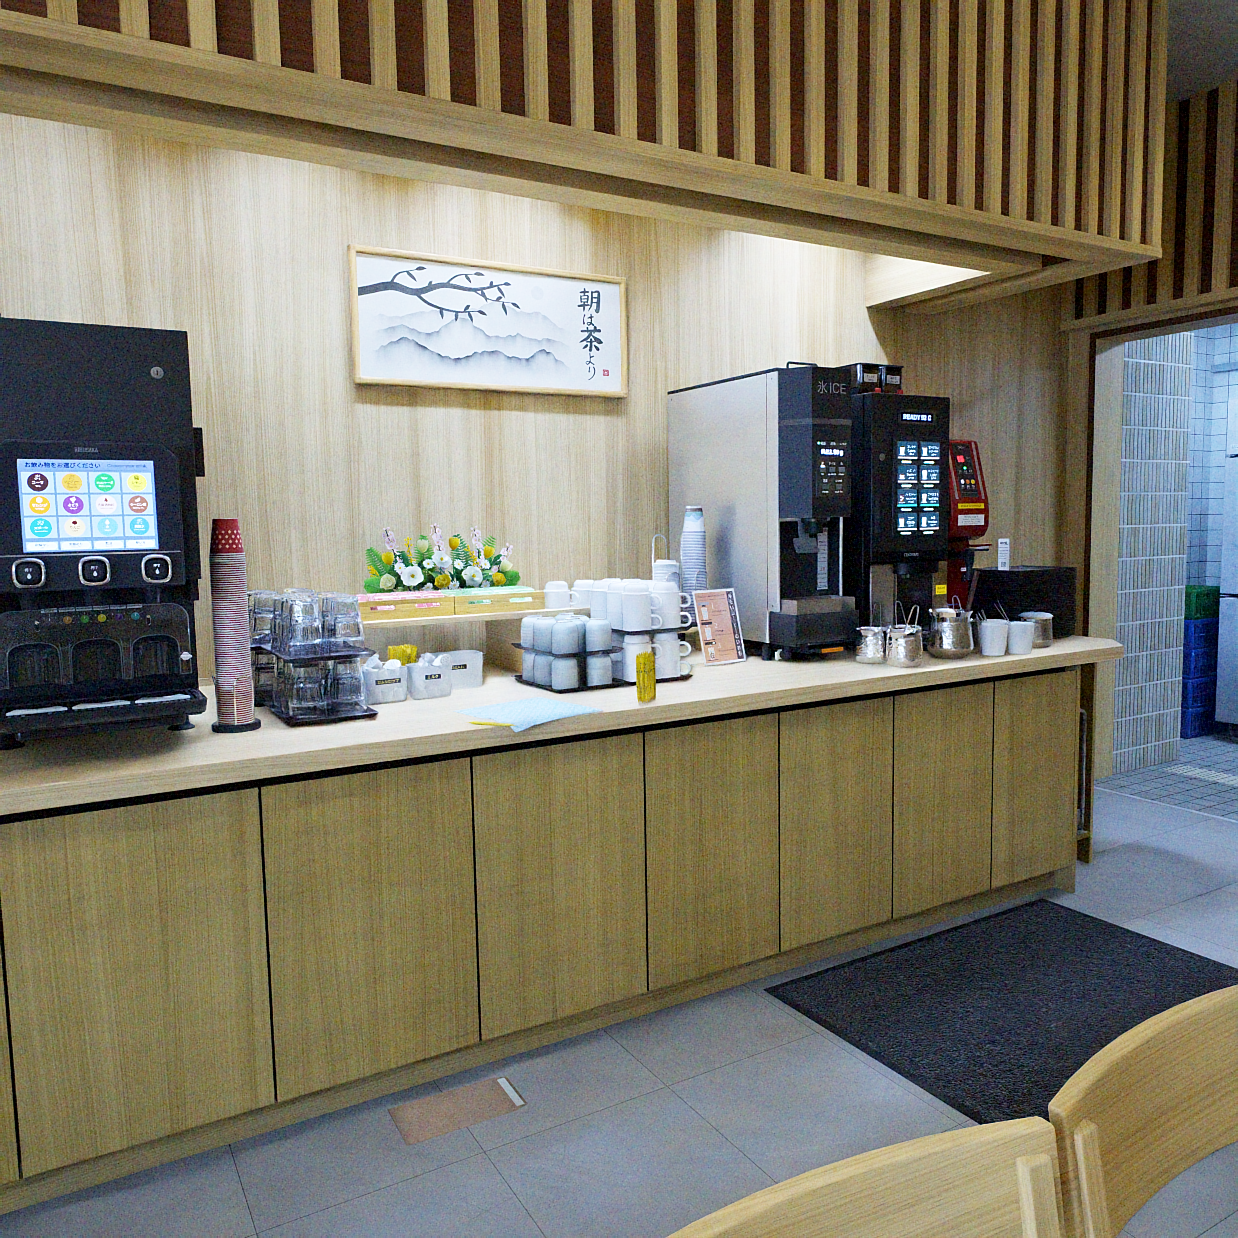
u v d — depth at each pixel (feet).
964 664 9.891
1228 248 13.156
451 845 7.291
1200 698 18.564
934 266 12.252
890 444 10.596
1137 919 10.357
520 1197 6.264
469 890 7.389
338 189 9.755
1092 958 9.439
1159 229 10.961
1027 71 9.720
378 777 6.976
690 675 9.240
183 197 9.070
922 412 10.791
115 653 6.819
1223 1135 3.240
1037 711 10.563
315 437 9.814
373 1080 7.358
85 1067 6.164
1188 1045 3.191
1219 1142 3.228
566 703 8.144
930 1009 8.520
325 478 9.891
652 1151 6.697
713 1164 6.550
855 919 9.426
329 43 6.418
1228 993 3.334
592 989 7.996
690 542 10.827
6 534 5.814
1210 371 20.000
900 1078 7.511
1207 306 13.624
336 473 9.942
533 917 7.678
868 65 8.819
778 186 8.406
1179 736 16.906
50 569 5.940
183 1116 6.478
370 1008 7.067
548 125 7.224
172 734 7.224
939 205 9.253
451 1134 6.924
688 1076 7.591
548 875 7.718
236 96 6.458
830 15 8.566
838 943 9.652
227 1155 6.738
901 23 8.960
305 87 6.363
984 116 9.595
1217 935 9.932
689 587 10.882
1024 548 15.288
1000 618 11.521
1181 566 16.579
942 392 14.153
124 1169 6.534
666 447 11.883
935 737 9.800
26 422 6.042
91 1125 6.205
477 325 10.526
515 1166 6.567
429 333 10.269
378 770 6.972
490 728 7.274
